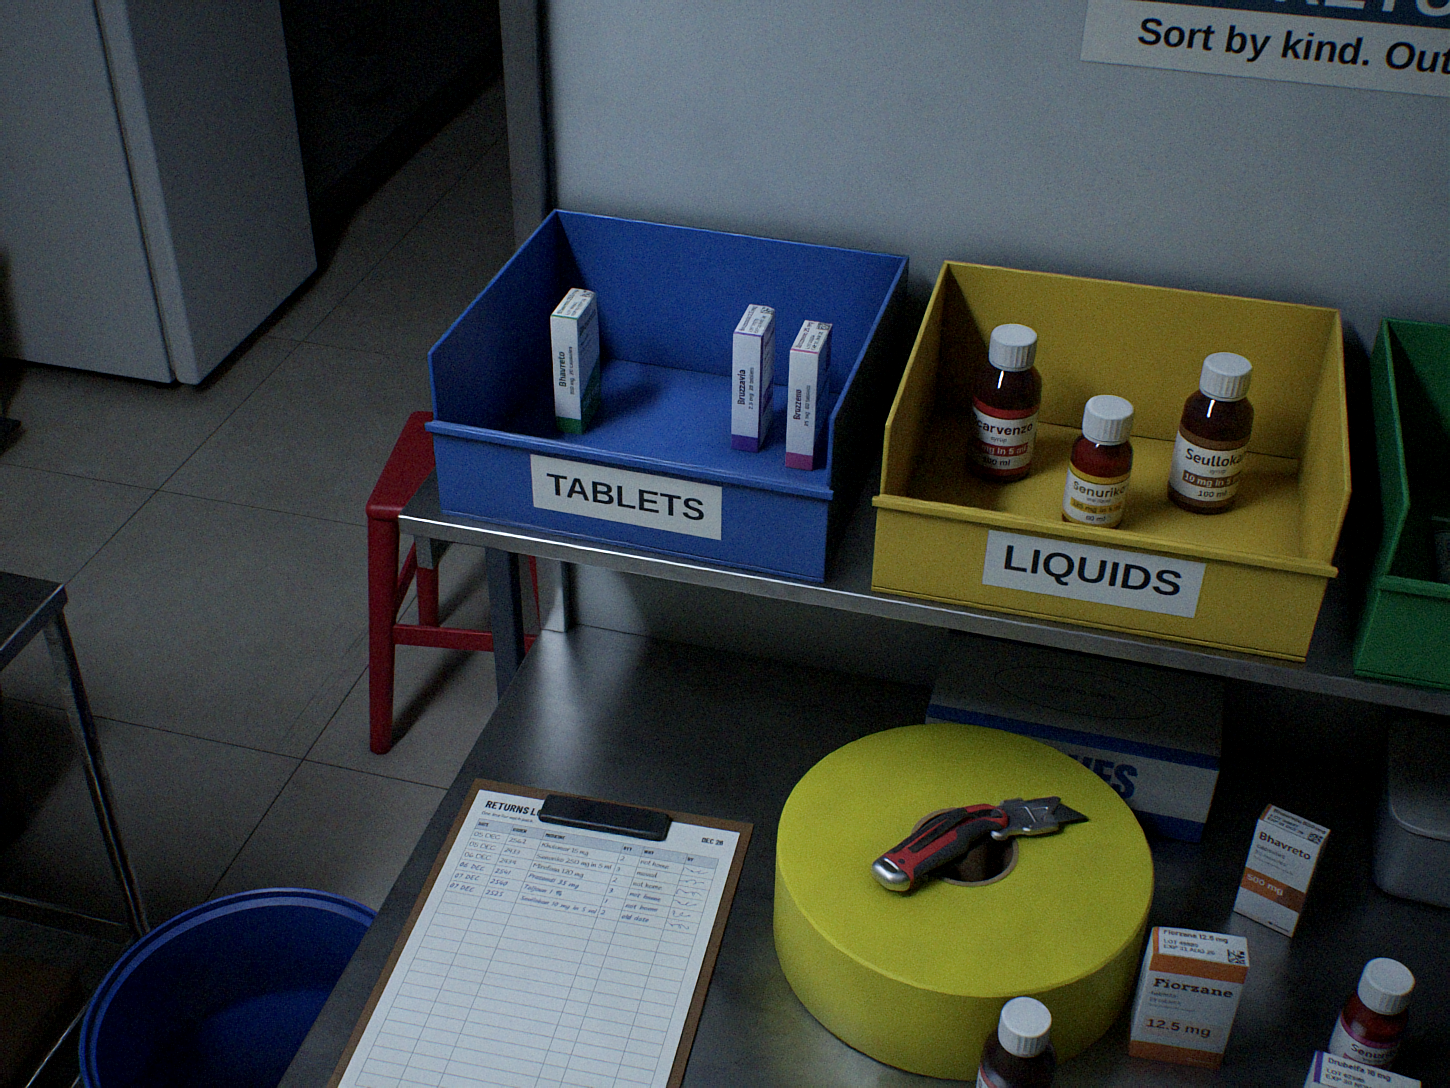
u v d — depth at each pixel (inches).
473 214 165.80
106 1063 64.67
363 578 118.22
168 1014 69.19
